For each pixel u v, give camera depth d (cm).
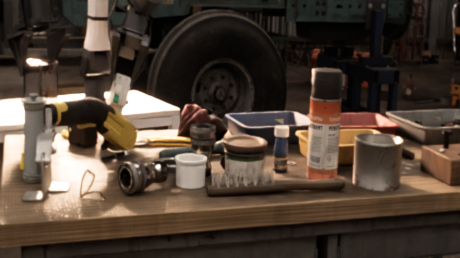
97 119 141.2
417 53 1143.2
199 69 450.0
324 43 1116.2
